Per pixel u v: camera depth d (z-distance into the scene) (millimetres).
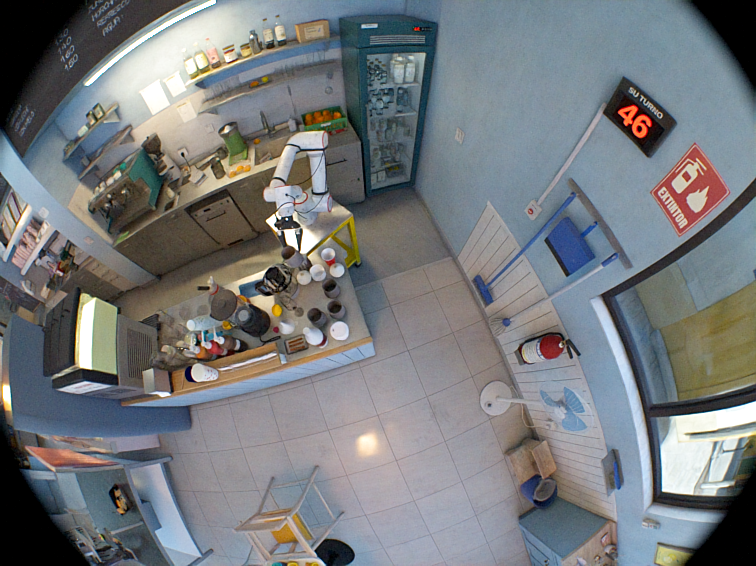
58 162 579
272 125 1992
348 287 1365
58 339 414
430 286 2351
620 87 410
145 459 1356
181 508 1186
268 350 1060
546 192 1059
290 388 1919
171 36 702
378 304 2266
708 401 306
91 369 532
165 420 1327
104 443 789
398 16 1222
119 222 1485
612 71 414
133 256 1765
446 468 1651
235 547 1095
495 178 1434
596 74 487
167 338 1179
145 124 1215
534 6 482
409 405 1895
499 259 1711
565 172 903
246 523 831
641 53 248
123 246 1582
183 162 1816
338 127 2029
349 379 1977
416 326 2185
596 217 822
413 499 1527
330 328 1155
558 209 977
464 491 1546
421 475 1628
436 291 2331
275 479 1547
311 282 1373
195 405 1757
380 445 1744
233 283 1357
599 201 780
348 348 1223
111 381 628
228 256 2450
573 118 718
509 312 1778
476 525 1370
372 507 1487
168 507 1015
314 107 2000
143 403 1048
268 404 1844
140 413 1084
